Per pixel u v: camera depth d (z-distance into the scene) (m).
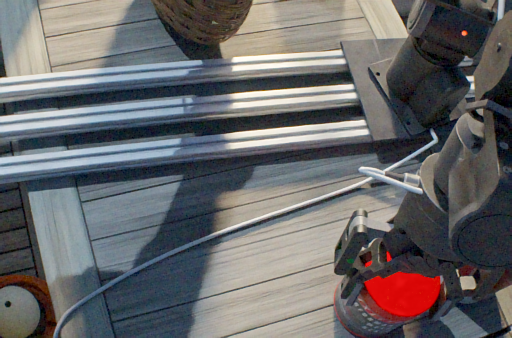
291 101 0.731
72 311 0.603
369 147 0.750
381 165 0.743
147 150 0.674
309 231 0.689
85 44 0.737
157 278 0.635
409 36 0.697
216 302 0.636
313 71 0.772
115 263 0.633
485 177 0.383
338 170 0.729
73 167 0.647
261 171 0.709
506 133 0.395
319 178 0.720
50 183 0.655
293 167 0.719
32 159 0.641
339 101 0.749
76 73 0.694
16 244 1.437
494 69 0.391
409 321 0.666
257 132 0.705
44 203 0.645
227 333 0.625
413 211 0.485
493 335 0.711
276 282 0.657
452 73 0.686
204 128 0.719
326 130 0.726
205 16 0.674
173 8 0.699
